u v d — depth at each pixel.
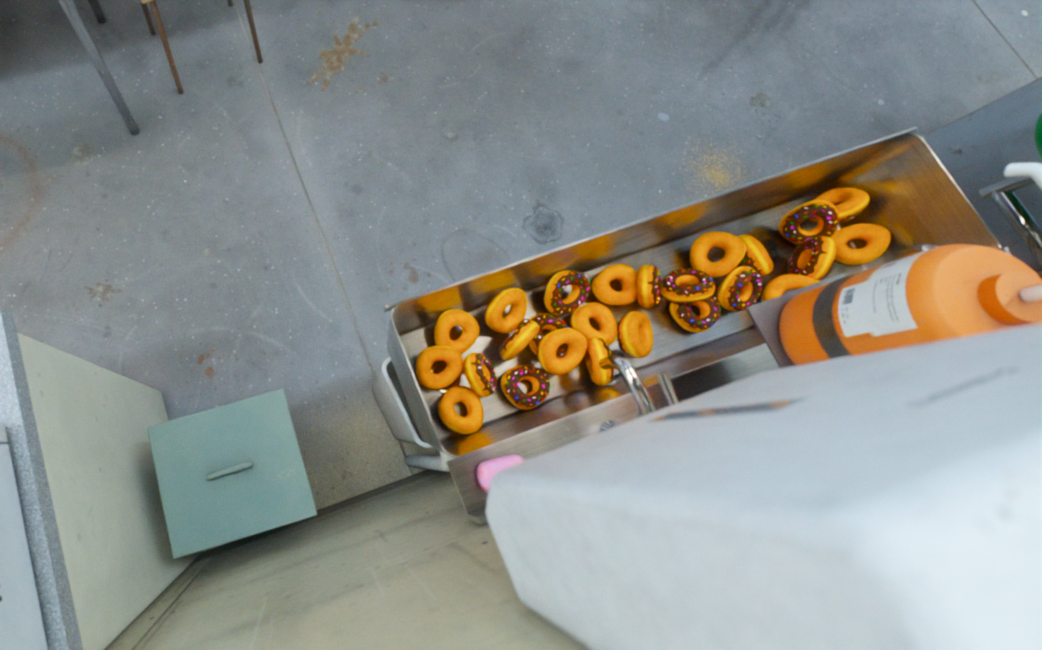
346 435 1.662
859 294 0.609
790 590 0.158
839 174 1.061
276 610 0.680
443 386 0.982
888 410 0.210
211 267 1.804
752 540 0.167
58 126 1.943
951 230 0.945
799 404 0.271
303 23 2.067
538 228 1.848
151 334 1.743
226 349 1.731
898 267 0.581
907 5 2.104
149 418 1.453
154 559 1.128
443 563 0.626
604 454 0.320
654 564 0.223
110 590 0.874
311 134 1.940
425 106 1.973
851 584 0.139
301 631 0.566
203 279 1.793
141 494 1.182
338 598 0.636
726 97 1.990
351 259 1.814
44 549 0.727
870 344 0.599
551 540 0.321
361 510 1.272
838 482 0.159
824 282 0.732
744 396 0.344
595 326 1.047
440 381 0.978
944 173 0.932
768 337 0.712
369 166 1.907
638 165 1.914
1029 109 1.148
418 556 0.695
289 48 2.037
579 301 1.016
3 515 0.681
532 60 2.028
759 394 0.334
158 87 1.988
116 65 2.013
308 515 1.097
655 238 1.034
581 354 0.961
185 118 1.954
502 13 2.084
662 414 0.387
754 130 1.953
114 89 1.697
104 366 1.715
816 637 0.155
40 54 2.024
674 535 0.204
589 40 2.053
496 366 1.025
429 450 1.652
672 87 2.000
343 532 1.065
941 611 0.123
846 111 1.977
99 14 2.022
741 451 0.226
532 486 0.328
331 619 0.570
